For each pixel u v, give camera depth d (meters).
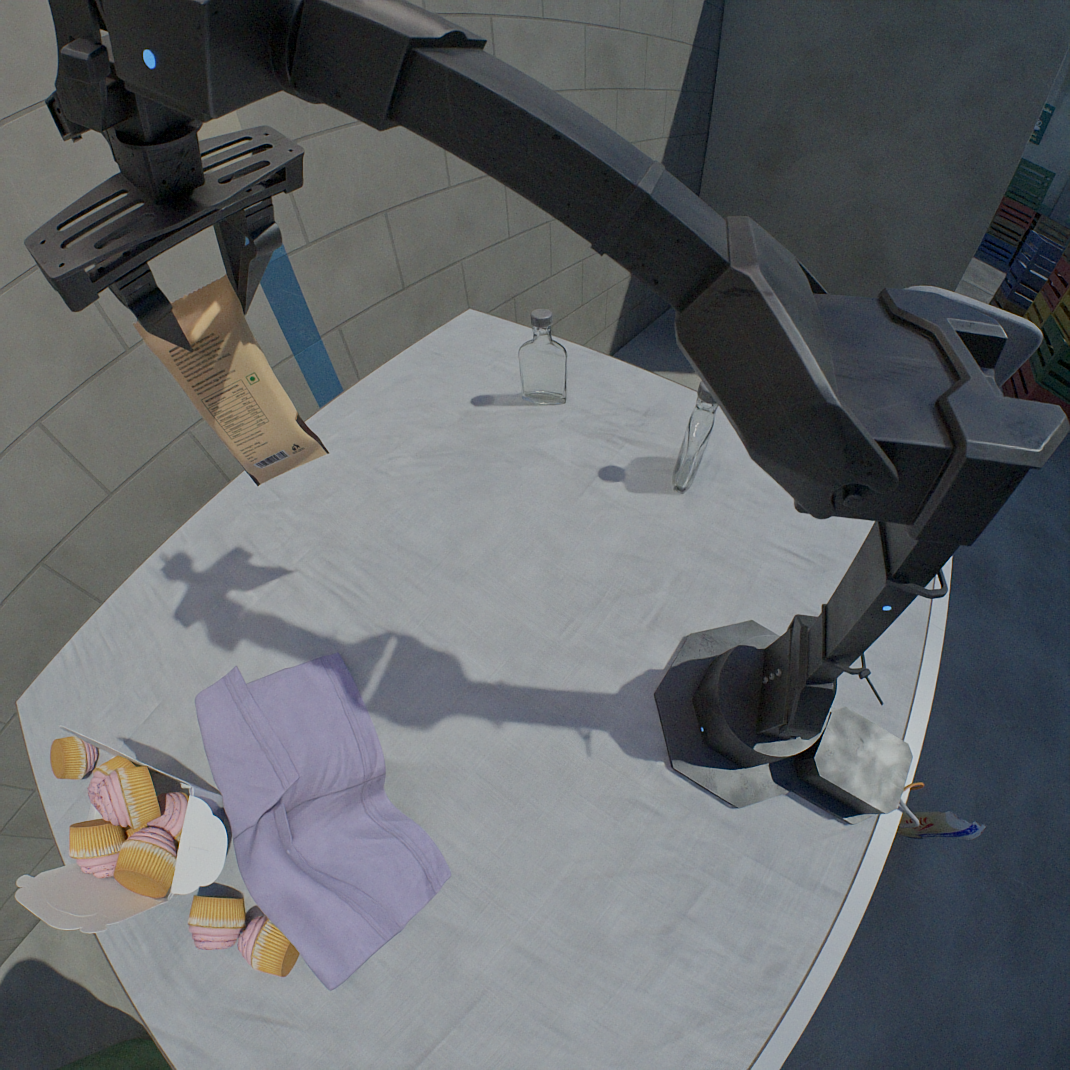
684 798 0.386
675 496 0.612
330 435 0.727
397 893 0.336
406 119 0.085
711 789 0.381
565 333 1.643
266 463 0.333
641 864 0.351
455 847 0.368
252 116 0.485
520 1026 0.261
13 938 0.554
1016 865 0.681
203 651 0.494
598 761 0.416
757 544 0.558
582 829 0.376
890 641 0.459
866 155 1.266
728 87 1.406
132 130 0.103
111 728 0.422
